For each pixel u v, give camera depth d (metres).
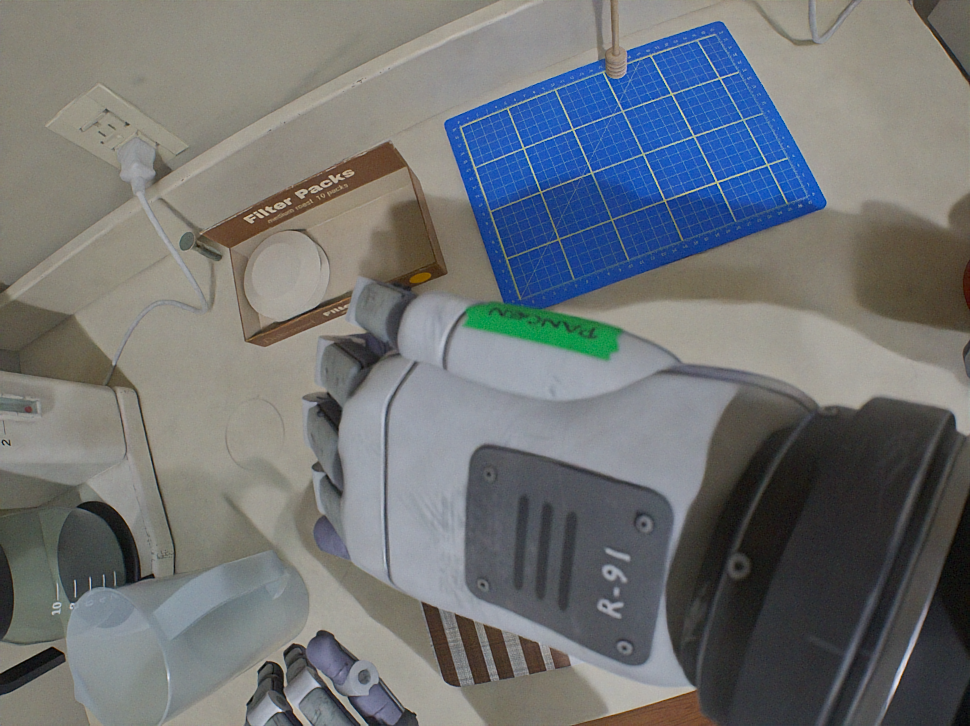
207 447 0.514
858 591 0.051
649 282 0.441
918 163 0.401
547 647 0.410
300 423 0.494
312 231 0.522
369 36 0.430
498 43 0.443
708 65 0.456
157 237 0.527
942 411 0.064
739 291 0.423
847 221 0.410
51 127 0.370
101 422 0.475
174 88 0.400
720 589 0.066
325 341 0.160
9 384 0.387
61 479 0.464
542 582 0.093
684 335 0.428
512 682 0.413
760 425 0.080
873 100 0.418
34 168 0.405
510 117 0.492
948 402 0.368
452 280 0.481
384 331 0.129
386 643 0.442
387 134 0.514
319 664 0.222
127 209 0.477
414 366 0.116
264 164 0.489
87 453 0.447
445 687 0.424
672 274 0.438
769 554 0.063
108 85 0.367
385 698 0.229
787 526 0.063
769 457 0.074
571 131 0.476
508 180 0.482
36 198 0.438
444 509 0.106
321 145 0.495
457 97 0.496
